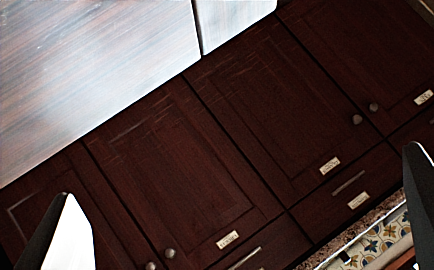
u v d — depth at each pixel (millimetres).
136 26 312
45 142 354
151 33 328
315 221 1703
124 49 324
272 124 1819
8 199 1766
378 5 1965
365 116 1822
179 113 1852
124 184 1768
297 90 1857
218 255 1679
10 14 244
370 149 1795
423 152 94
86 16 278
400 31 1923
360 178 1743
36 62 283
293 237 1688
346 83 1857
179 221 1721
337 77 1866
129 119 1845
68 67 304
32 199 1770
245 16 385
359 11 1952
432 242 85
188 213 1728
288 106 1839
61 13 264
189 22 345
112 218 1731
